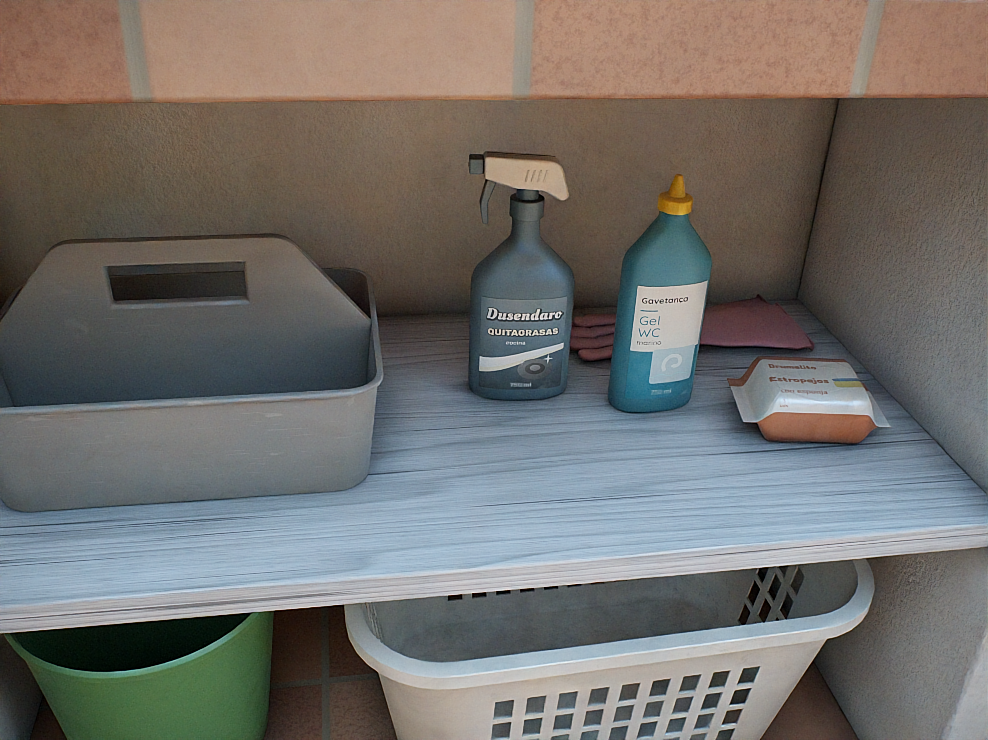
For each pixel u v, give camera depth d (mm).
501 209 1162
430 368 1087
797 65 544
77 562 792
